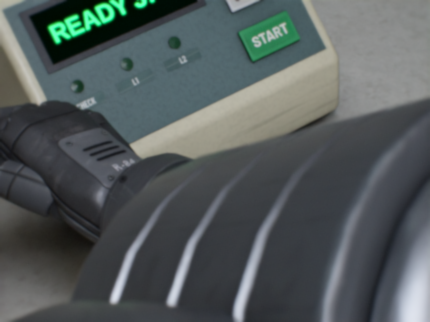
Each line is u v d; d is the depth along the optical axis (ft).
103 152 1.875
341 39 2.955
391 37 2.945
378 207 0.531
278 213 0.580
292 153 0.626
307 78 2.544
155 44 2.420
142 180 1.753
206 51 2.458
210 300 0.580
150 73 2.403
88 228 1.831
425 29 2.961
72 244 2.456
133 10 2.412
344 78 2.828
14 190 1.873
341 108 2.740
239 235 0.588
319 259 0.523
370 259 0.523
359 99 2.761
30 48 2.323
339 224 0.524
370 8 3.052
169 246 0.641
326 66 2.561
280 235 0.557
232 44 2.482
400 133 0.554
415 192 0.546
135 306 0.536
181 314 0.524
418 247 0.516
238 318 0.558
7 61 2.332
